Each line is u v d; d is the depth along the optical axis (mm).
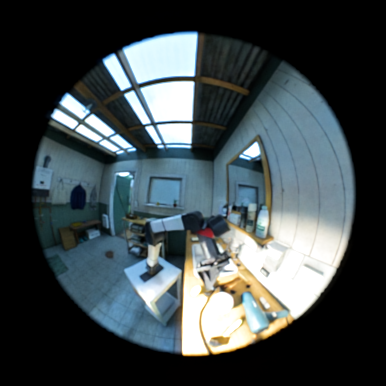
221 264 133
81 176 722
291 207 189
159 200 1566
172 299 329
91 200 1061
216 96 417
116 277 408
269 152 314
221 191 1154
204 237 219
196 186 1576
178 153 1616
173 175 1553
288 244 154
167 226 278
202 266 157
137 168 1518
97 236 980
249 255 388
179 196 1583
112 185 1469
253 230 380
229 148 878
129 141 1164
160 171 1557
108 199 1409
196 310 109
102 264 451
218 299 138
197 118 787
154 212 1470
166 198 1579
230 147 848
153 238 282
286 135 164
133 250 1006
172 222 270
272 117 197
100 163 1275
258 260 293
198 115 730
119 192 1768
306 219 104
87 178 916
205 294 197
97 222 1082
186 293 209
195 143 1467
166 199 1577
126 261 809
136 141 1134
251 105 311
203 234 225
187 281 298
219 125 851
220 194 1186
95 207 1190
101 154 1225
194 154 1634
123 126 676
